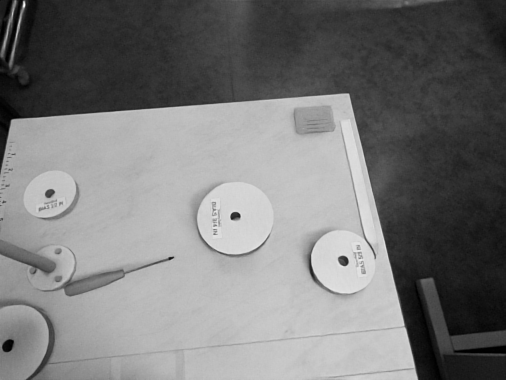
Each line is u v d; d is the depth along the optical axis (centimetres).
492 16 170.1
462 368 97.9
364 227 49.2
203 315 44.8
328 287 44.3
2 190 51.4
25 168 52.8
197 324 44.3
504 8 172.2
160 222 49.6
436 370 110.6
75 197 50.0
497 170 137.9
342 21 168.7
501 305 118.2
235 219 49.8
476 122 146.5
